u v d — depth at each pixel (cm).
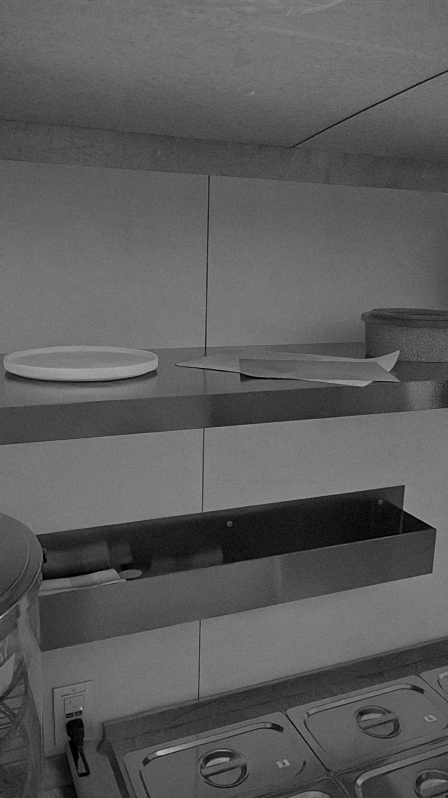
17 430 68.0
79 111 91.9
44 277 101.5
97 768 112.5
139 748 119.9
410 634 147.3
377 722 127.8
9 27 65.0
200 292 111.8
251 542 125.8
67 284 103.1
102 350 98.7
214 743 121.7
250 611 129.2
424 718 129.7
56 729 117.4
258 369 91.8
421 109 93.3
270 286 116.7
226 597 113.6
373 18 63.1
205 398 75.5
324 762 116.7
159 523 117.5
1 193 96.8
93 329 106.1
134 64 75.2
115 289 106.2
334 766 115.9
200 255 110.5
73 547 112.1
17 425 67.9
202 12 61.8
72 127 98.5
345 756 119.3
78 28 65.4
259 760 117.9
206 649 127.0
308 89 84.3
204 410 75.8
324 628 137.3
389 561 126.3
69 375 79.5
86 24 64.4
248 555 126.2
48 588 107.1
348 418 128.9
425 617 148.0
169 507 117.8
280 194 113.9
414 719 129.4
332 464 129.7
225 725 126.3
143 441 113.3
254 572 114.8
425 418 136.4
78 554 112.7
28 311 101.6
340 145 112.1
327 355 107.8
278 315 118.4
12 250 99.0
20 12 61.7
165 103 89.2
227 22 63.5
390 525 138.4
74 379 80.4
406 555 127.7
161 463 115.4
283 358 102.4
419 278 128.7
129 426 72.6
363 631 141.7
